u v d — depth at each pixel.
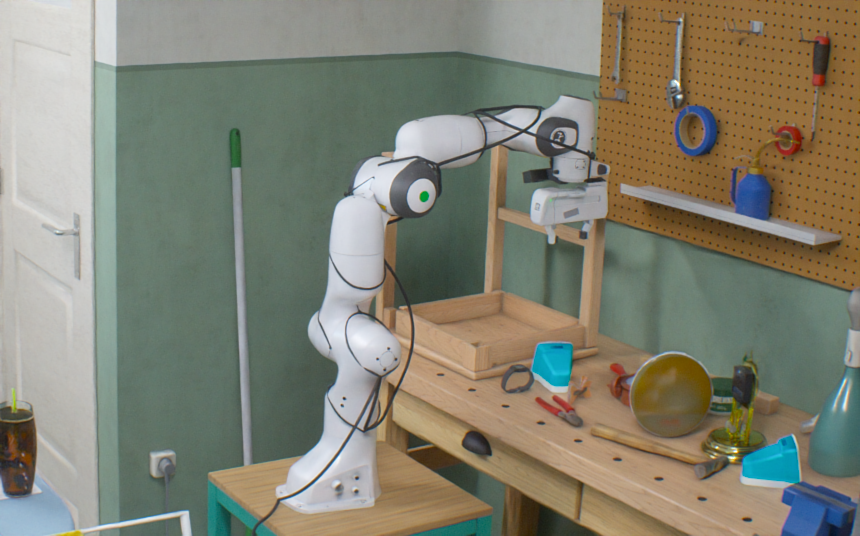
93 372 3.693
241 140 3.650
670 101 3.136
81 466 3.861
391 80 3.843
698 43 3.077
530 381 3.046
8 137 4.221
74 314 3.817
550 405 2.903
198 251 3.637
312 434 3.892
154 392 3.635
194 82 3.562
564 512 2.779
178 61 3.532
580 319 3.276
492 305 3.542
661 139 3.205
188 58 3.544
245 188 3.676
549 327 3.388
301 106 3.720
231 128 3.631
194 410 3.700
